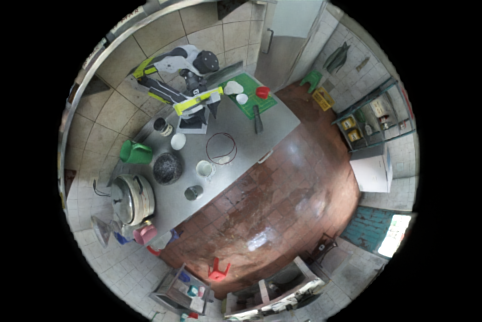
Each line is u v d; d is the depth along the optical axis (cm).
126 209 30.4
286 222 126.6
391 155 53.8
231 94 61.1
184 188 53.3
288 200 130.9
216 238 122.1
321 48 75.3
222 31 29.3
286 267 110.6
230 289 104.5
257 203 130.0
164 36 16.7
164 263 106.1
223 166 55.4
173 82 43.0
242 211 128.3
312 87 139.6
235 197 130.5
